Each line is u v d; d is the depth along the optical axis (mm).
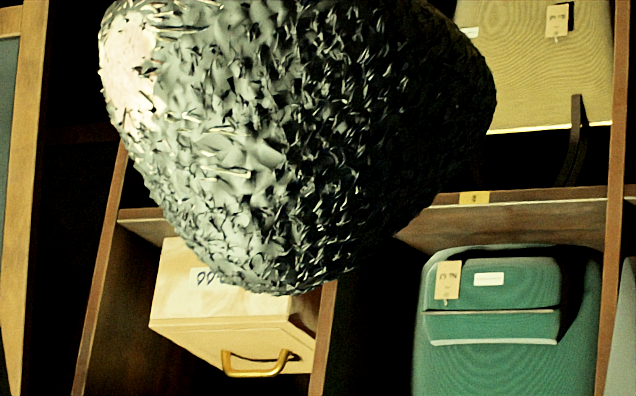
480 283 1649
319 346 1613
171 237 1828
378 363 1739
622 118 1573
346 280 1661
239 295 1741
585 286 1652
